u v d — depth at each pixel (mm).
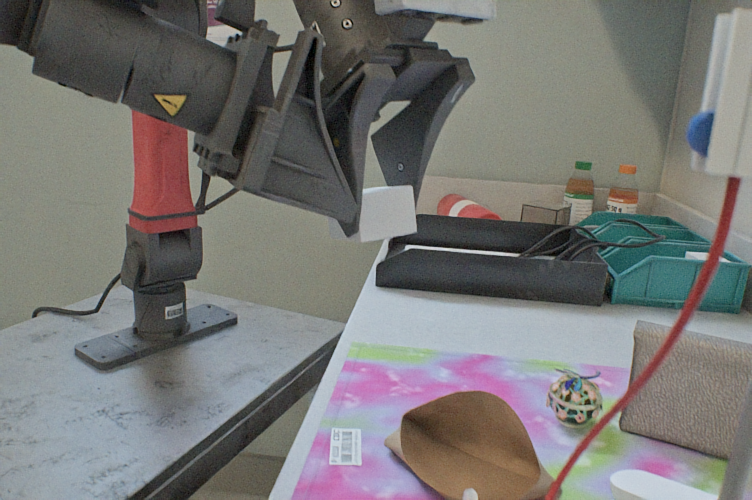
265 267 1463
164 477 487
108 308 812
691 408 487
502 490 421
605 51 1234
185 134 645
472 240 1099
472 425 464
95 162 1445
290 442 1591
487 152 1321
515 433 436
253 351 708
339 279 1447
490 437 459
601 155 1292
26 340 699
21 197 1497
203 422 554
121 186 1453
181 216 662
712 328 783
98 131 1423
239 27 364
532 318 787
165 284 699
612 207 1214
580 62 1246
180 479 511
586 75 1252
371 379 596
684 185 1173
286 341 741
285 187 361
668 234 1030
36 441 507
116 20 314
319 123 350
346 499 419
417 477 448
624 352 694
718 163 176
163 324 699
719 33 176
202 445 531
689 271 834
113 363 645
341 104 371
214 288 1496
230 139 345
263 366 672
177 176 648
